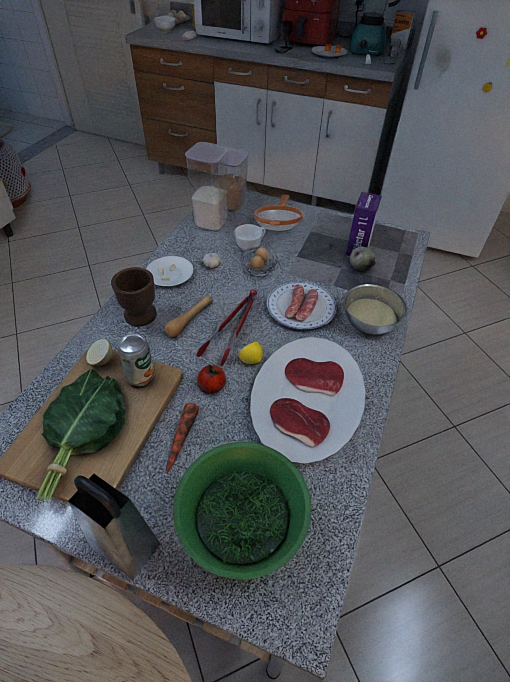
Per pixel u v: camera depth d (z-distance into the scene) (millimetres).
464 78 2037
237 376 1068
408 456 1788
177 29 2726
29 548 1531
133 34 2636
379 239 1460
